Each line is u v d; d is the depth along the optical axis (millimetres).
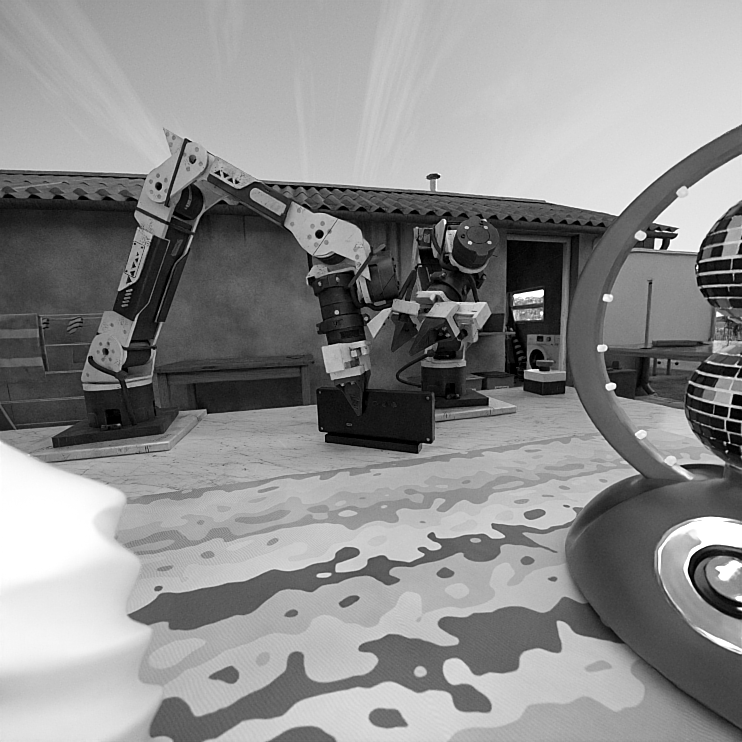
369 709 136
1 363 2121
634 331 3465
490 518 274
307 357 2819
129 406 484
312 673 150
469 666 152
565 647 159
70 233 2635
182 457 436
